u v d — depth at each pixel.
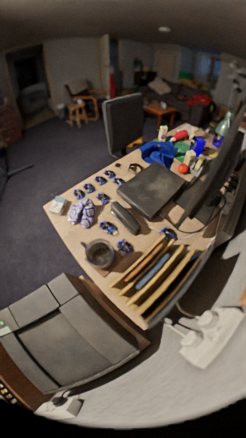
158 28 1.669
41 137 2.490
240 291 0.203
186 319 0.296
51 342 0.196
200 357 0.083
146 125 2.724
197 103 2.519
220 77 2.974
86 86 2.856
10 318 0.209
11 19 0.514
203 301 0.321
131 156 0.801
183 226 0.501
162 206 0.523
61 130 2.642
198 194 0.265
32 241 1.113
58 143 2.288
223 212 0.523
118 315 0.380
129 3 0.757
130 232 0.486
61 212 0.535
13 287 0.763
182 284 0.238
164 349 0.202
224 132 0.581
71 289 0.332
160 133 0.878
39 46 2.264
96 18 1.207
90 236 0.480
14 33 0.902
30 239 1.124
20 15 0.524
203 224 0.500
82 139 2.347
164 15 1.008
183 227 0.498
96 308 0.321
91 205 0.527
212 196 0.413
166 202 0.536
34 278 0.870
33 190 1.556
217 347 0.089
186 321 0.284
